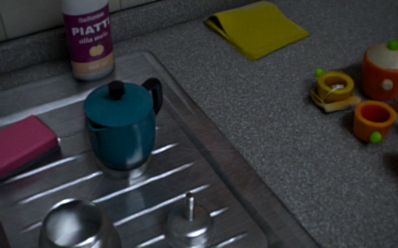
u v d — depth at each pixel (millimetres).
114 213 676
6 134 736
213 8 1016
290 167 731
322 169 729
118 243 595
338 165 734
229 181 711
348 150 756
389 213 674
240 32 964
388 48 795
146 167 724
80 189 705
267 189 697
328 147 760
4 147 717
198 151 758
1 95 837
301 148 758
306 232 647
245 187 701
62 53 912
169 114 817
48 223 580
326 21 1010
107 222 585
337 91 797
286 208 674
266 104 829
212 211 676
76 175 723
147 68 893
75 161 742
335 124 796
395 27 996
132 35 962
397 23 1006
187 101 828
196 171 730
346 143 767
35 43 875
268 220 662
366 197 693
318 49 941
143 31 968
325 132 783
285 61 914
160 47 943
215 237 650
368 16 1024
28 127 746
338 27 995
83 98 842
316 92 839
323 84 809
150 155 729
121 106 657
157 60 907
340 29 989
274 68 899
